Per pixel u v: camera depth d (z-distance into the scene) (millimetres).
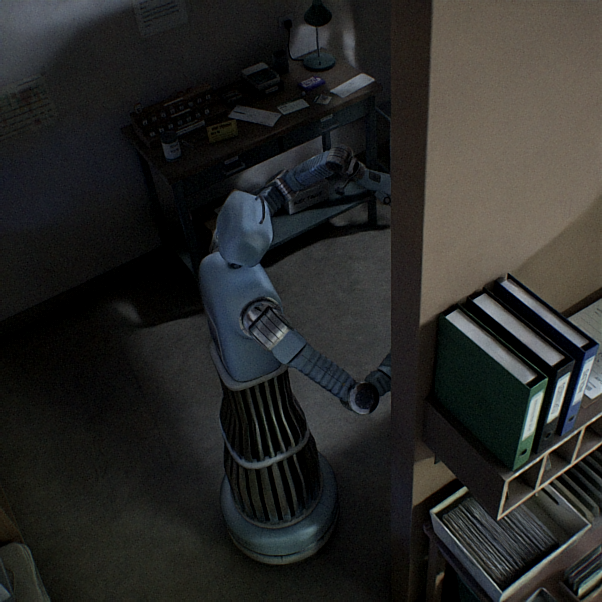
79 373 3665
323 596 2781
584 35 1296
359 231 4232
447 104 1198
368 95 3595
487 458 1631
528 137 1379
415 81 1174
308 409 3390
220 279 1984
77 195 3654
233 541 2894
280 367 2227
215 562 2912
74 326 3897
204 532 3006
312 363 1964
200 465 3231
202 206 3913
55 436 3408
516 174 1428
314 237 4230
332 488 2839
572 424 1646
